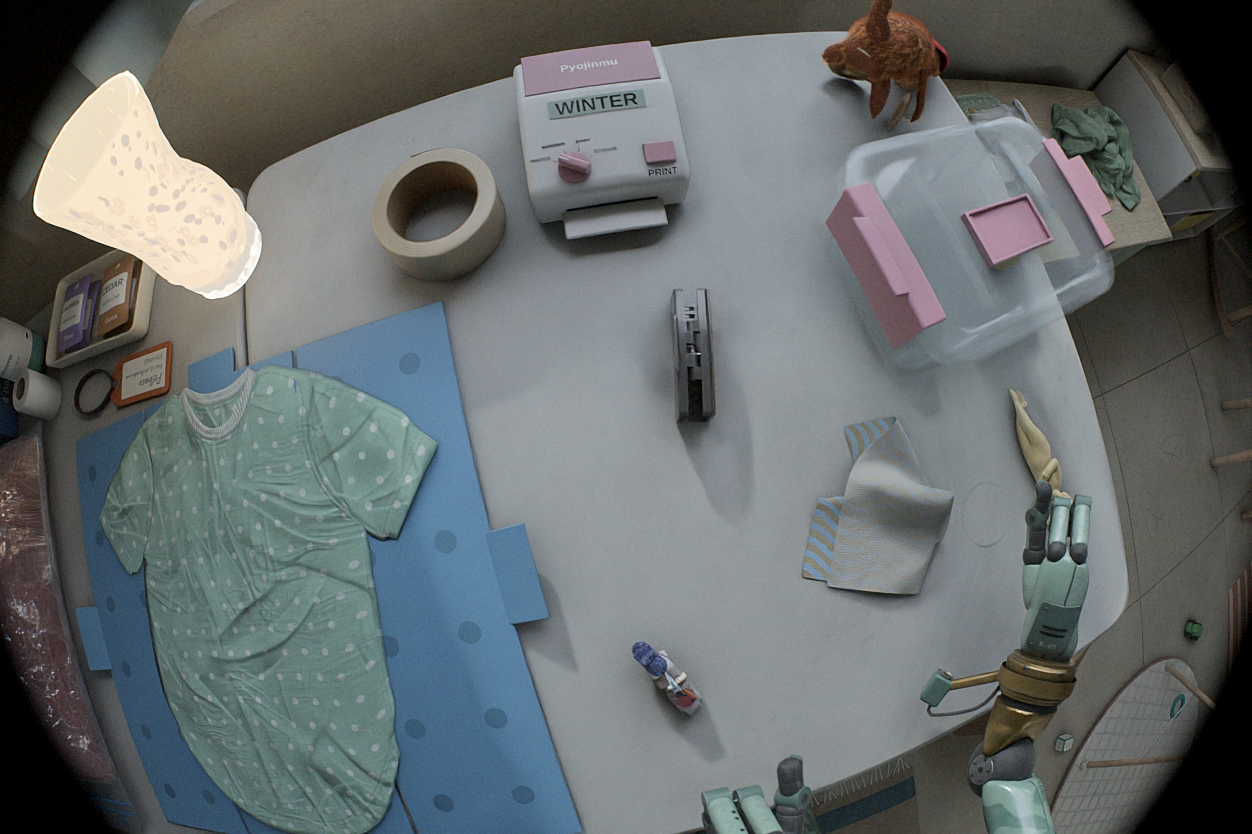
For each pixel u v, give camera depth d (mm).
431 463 442
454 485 439
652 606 429
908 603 425
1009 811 263
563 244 480
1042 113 844
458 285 475
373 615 419
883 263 337
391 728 401
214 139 609
